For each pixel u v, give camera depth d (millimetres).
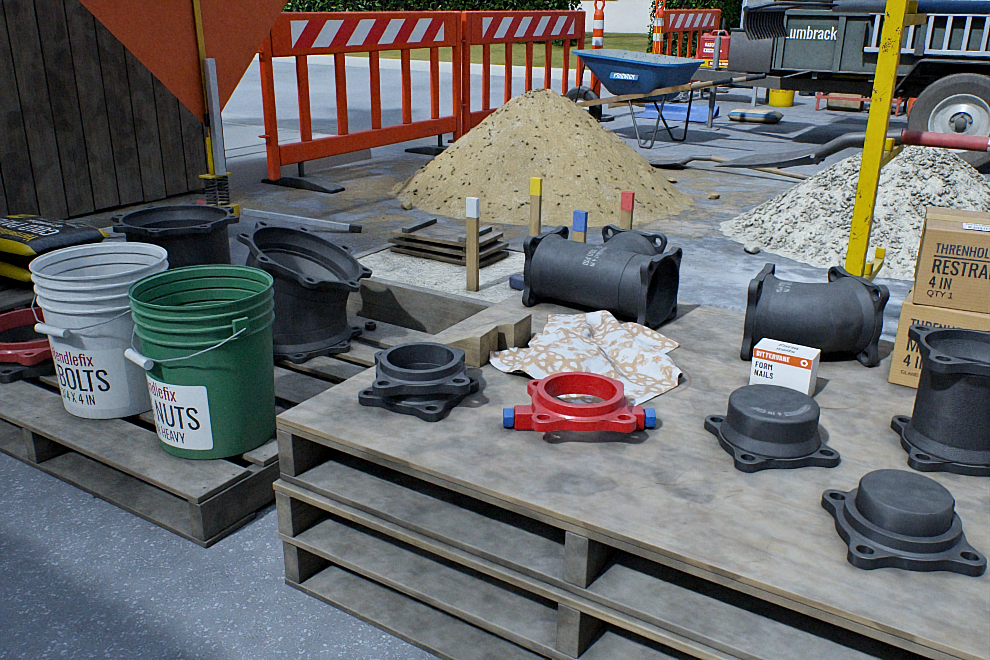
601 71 6927
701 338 1943
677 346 1889
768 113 8299
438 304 2761
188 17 3816
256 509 1924
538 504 1295
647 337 1922
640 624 1248
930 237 1606
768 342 1678
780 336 1781
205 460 1917
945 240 1597
